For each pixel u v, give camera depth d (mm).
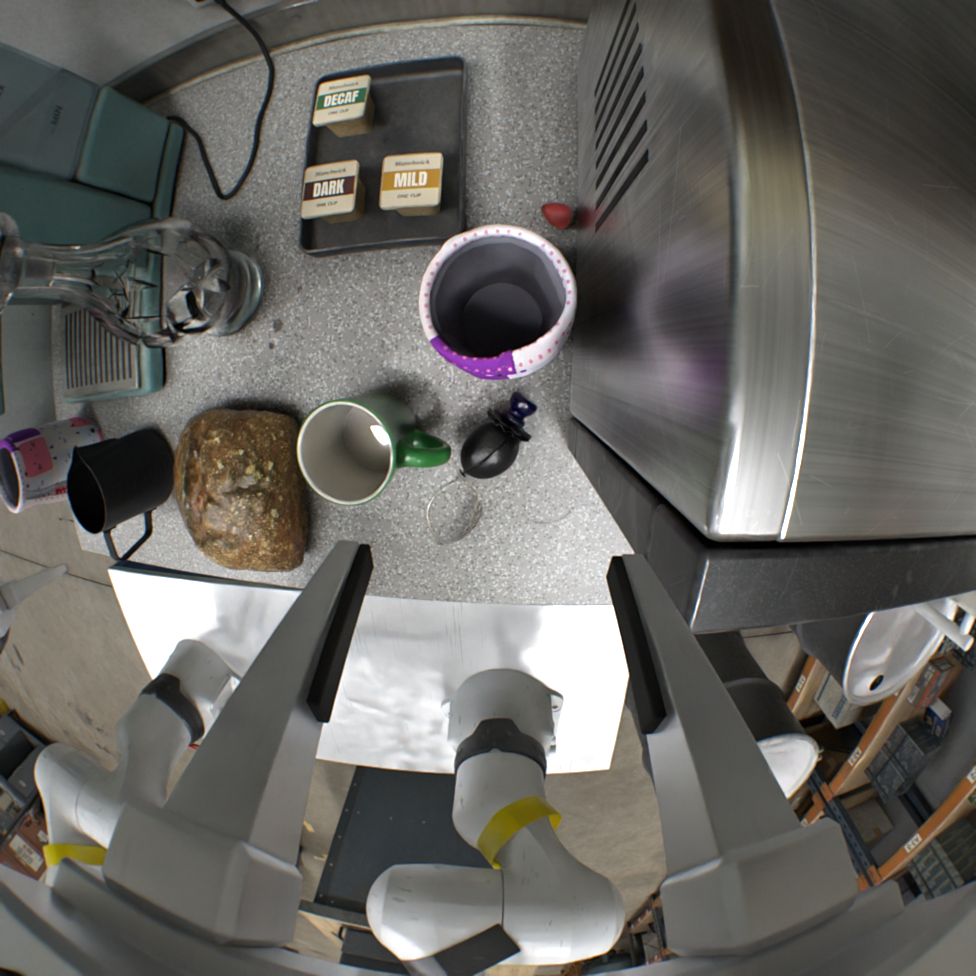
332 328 362
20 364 315
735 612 114
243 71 267
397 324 362
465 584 435
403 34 266
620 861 2106
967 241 73
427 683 589
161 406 382
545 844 330
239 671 601
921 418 93
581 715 606
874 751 990
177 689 491
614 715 607
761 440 97
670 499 136
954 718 879
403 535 420
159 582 556
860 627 673
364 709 611
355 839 1058
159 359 351
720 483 102
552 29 265
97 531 310
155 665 615
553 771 650
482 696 542
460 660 575
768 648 1551
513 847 335
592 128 234
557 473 400
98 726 1953
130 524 425
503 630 558
